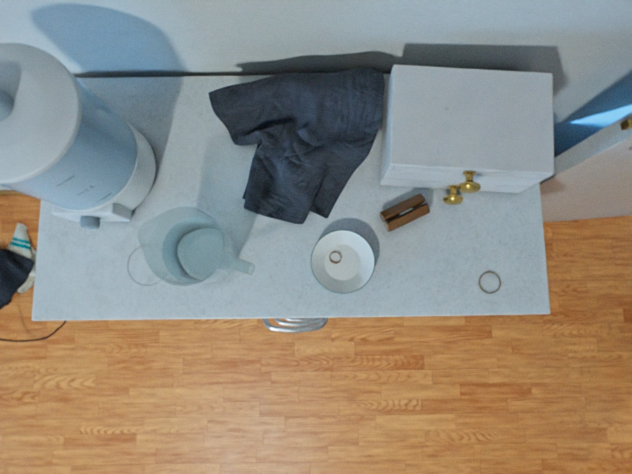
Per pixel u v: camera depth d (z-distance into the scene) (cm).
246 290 75.7
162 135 79.6
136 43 73.4
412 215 74.9
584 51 77.7
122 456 158.7
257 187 76.9
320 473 157.8
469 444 159.1
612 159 84.9
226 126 77.1
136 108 80.3
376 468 158.0
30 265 163.5
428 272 76.1
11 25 68.5
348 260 75.6
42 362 163.4
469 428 159.9
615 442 159.2
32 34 70.8
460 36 72.7
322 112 71.6
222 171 78.6
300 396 161.6
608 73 85.5
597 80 88.2
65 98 52.9
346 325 165.2
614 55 79.2
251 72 83.4
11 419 160.5
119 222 77.3
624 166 91.3
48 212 77.6
